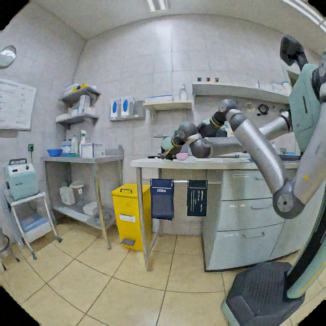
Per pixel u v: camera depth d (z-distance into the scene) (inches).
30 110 31.56
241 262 24.02
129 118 47.76
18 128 25.99
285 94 30.22
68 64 46.53
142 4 32.08
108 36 48.88
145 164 25.31
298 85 9.38
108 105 51.12
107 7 28.70
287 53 9.21
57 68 40.07
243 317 6.79
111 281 23.14
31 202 33.22
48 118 43.72
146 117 48.68
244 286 14.11
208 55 42.28
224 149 17.88
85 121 53.88
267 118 40.66
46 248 25.76
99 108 52.04
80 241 37.86
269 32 32.94
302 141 12.06
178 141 19.10
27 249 18.85
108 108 51.21
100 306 13.09
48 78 36.87
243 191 23.13
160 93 47.05
